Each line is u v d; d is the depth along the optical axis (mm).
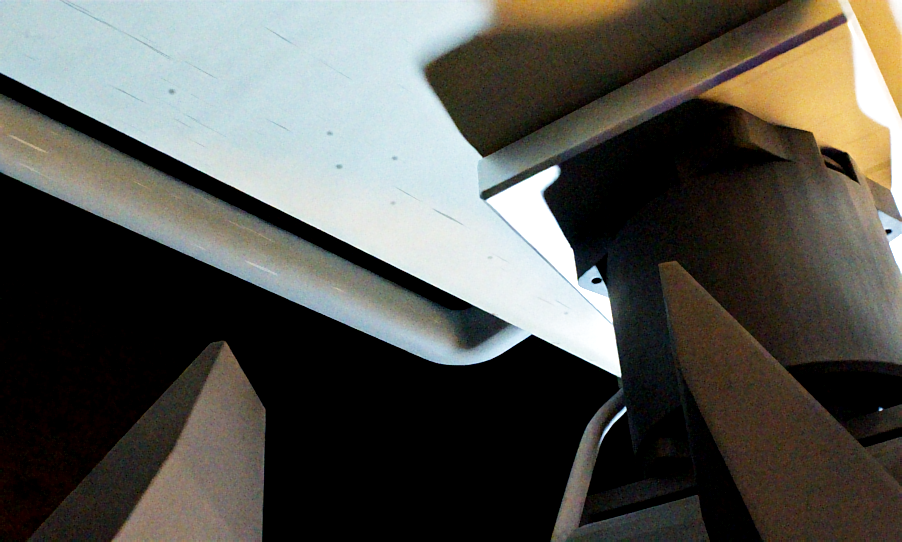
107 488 73
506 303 265
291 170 221
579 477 180
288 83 200
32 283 1410
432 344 319
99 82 197
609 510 177
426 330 316
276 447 2153
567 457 2243
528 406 2045
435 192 228
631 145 198
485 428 2115
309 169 221
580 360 1906
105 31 187
